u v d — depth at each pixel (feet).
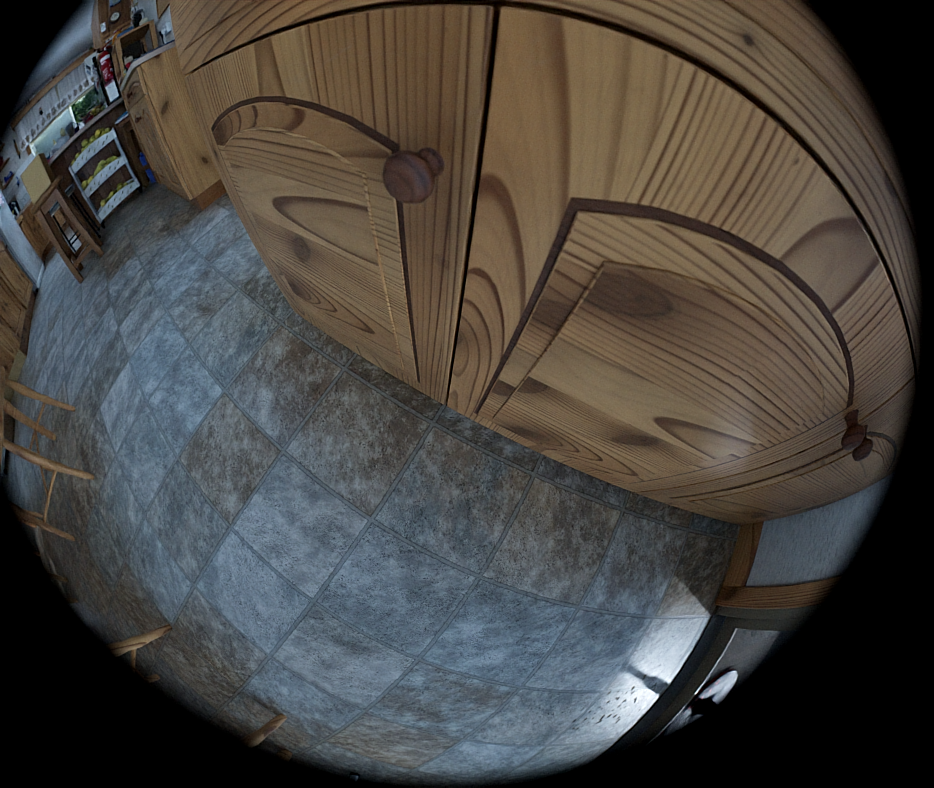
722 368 0.460
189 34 0.398
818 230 0.166
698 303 0.412
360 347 1.776
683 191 0.318
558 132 0.371
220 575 1.072
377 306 1.149
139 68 1.217
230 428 1.805
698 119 0.229
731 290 0.354
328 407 2.004
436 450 1.874
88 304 2.339
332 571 1.306
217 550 1.198
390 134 0.525
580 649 0.893
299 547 1.374
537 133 0.390
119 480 1.208
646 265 0.443
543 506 1.640
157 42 1.770
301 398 2.025
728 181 0.256
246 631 0.813
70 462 0.961
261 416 1.902
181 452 1.592
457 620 1.147
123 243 3.207
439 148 0.502
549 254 0.560
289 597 1.118
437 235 0.692
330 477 1.706
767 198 0.221
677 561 1.210
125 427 1.547
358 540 1.466
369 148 0.570
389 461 1.811
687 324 0.458
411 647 0.992
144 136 2.608
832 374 0.220
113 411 1.591
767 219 0.239
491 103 0.386
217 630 0.711
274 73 0.493
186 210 3.607
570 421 1.042
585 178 0.405
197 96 0.676
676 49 0.187
